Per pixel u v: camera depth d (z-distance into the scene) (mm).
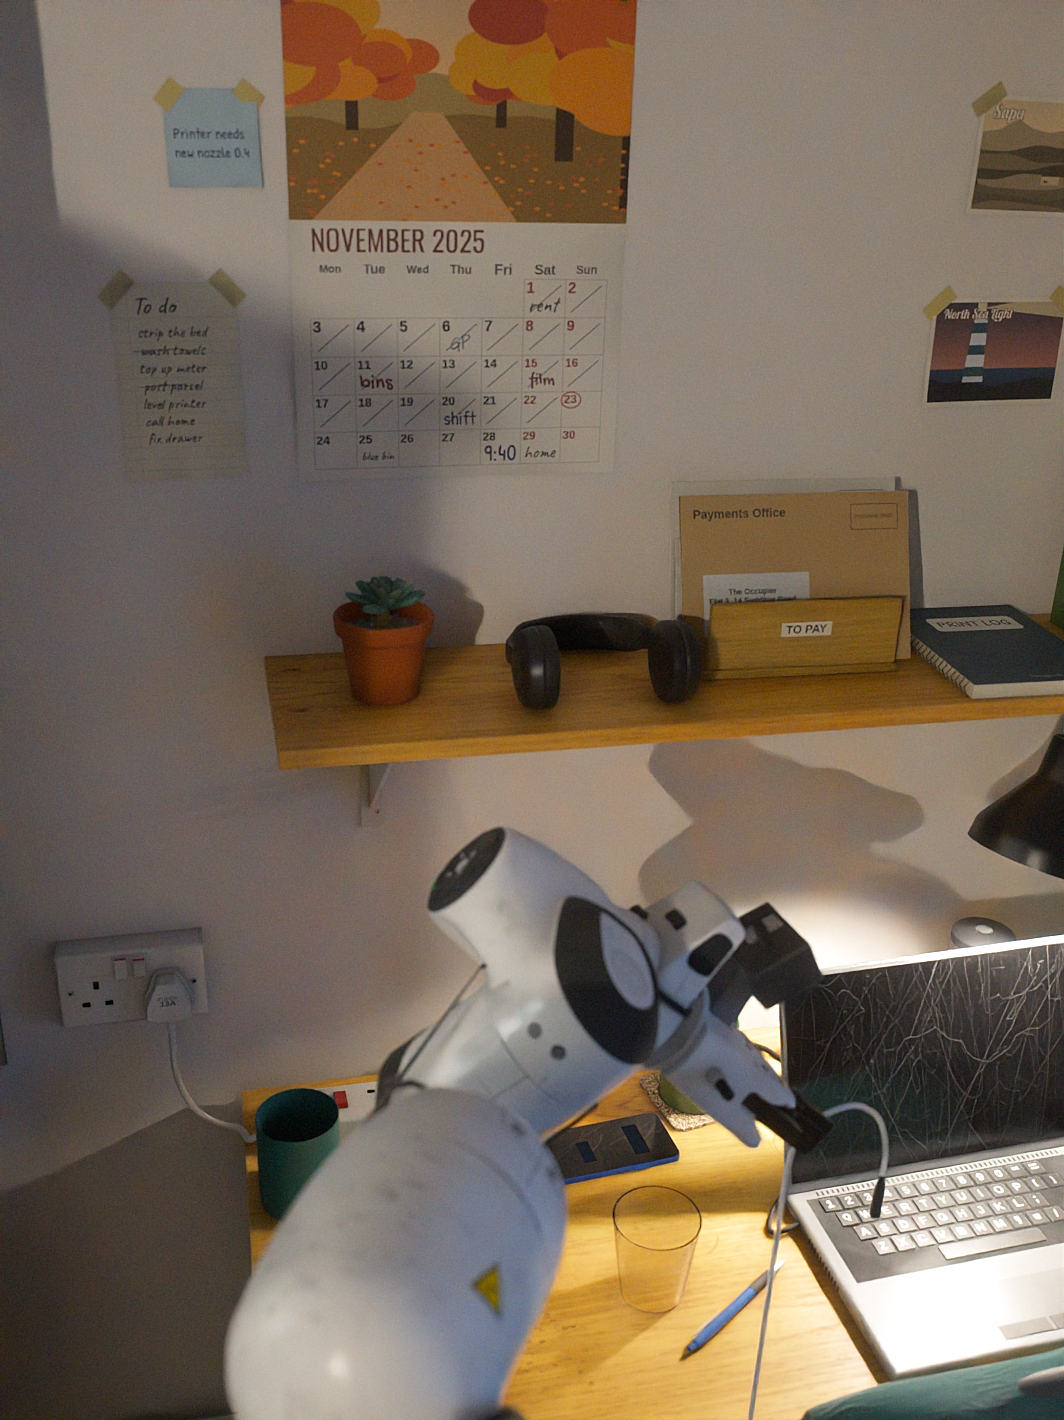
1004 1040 1434
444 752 1195
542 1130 818
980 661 1357
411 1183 542
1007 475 1462
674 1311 1272
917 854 1634
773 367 1357
